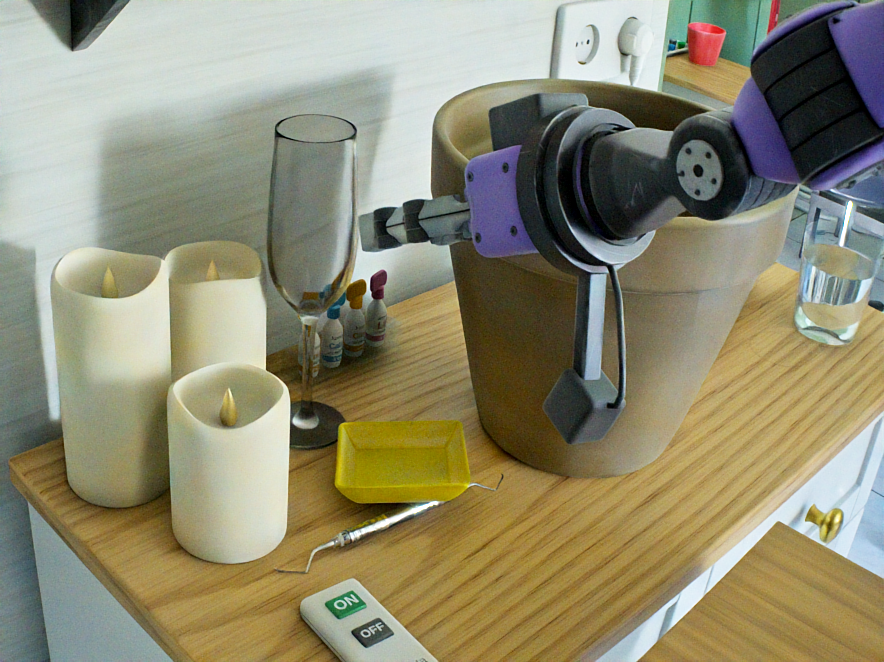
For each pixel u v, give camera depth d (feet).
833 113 1.098
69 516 2.330
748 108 1.201
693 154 1.269
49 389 2.629
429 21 2.972
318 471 2.494
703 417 2.703
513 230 1.535
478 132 2.615
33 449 2.530
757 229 2.049
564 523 2.347
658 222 1.441
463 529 2.329
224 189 2.743
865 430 3.013
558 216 1.465
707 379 2.857
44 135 2.361
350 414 2.691
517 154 1.525
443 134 2.316
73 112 2.385
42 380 2.606
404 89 3.011
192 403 2.232
